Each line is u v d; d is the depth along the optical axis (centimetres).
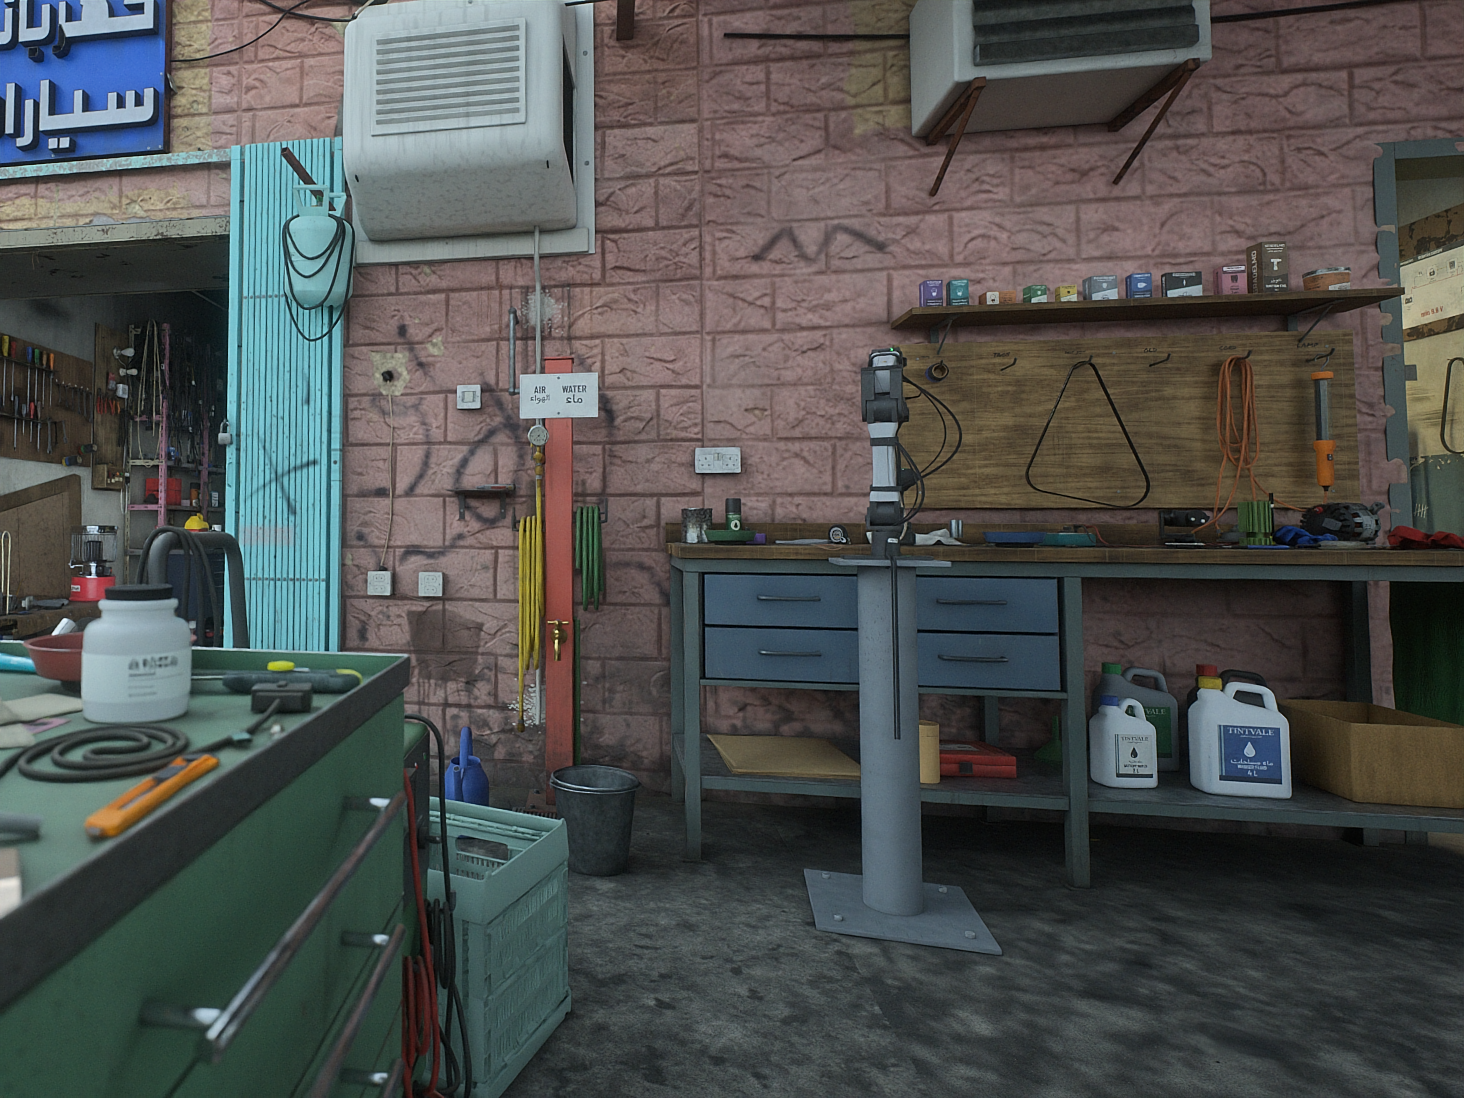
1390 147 276.3
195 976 42.9
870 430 223.3
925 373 291.6
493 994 146.1
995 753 254.2
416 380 335.4
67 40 362.4
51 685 84.1
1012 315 281.1
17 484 524.3
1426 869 246.6
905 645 216.0
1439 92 274.7
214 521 787.7
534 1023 161.2
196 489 710.1
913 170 304.2
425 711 328.4
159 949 39.5
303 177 314.4
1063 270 293.5
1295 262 280.2
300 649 330.1
